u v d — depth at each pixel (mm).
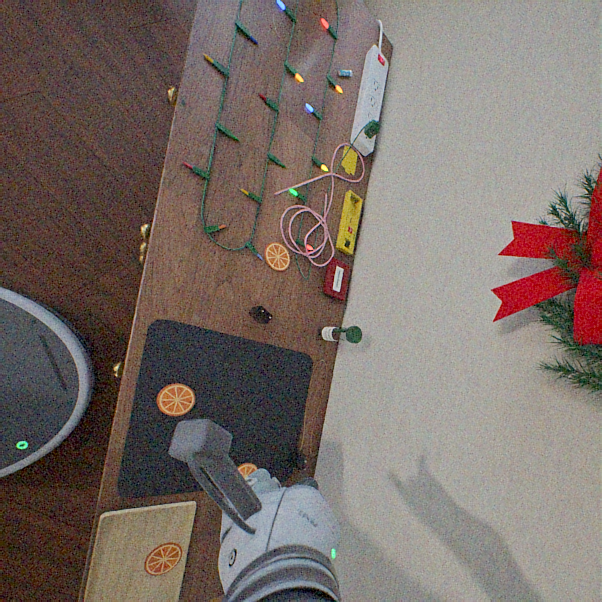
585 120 414
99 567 508
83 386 840
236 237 603
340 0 703
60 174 909
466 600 440
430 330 573
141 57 1005
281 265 672
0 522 904
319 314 762
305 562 139
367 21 762
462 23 634
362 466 666
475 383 482
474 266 518
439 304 566
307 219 708
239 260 612
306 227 709
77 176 934
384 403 642
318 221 729
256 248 633
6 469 758
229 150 577
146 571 553
